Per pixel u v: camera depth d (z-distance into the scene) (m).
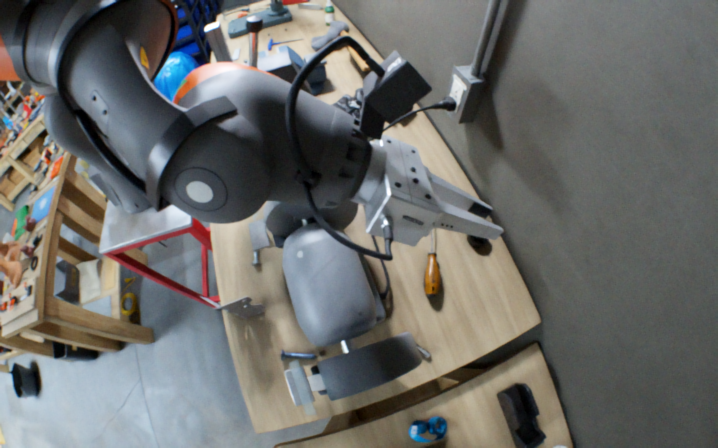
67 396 1.042
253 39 0.344
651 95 0.184
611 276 0.330
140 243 0.638
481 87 0.485
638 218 0.261
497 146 0.531
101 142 0.182
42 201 0.709
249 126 0.182
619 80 0.220
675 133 0.170
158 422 1.107
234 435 1.130
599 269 0.354
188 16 1.671
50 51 0.094
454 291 0.566
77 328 0.782
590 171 0.327
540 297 0.530
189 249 1.565
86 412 1.029
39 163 0.772
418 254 0.600
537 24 0.300
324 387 0.330
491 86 0.473
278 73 0.449
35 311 0.510
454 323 0.538
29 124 1.301
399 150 0.309
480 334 0.527
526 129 0.432
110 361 1.225
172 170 0.167
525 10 0.304
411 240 0.270
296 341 0.524
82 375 1.144
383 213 0.246
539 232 0.487
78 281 1.271
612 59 0.215
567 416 0.471
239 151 0.175
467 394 0.519
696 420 0.131
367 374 0.306
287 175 0.228
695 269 0.175
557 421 0.472
